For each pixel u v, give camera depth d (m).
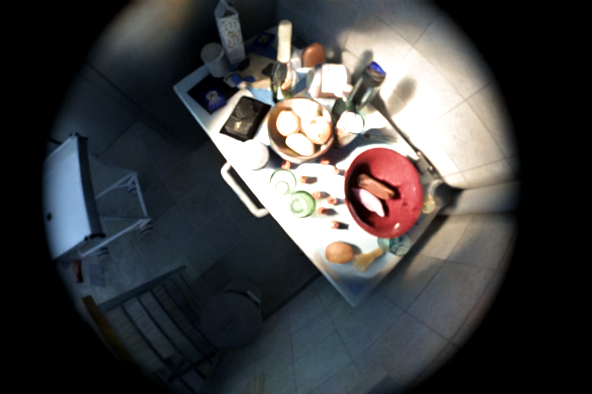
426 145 0.670
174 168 1.467
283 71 0.468
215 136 0.619
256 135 0.621
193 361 1.181
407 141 0.751
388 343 0.432
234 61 0.662
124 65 0.523
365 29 0.531
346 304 0.766
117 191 1.413
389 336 0.452
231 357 0.963
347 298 0.540
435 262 0.560
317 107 0.561
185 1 0.483
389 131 0.645
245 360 0.845
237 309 0.897
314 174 0.603
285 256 1.375
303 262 1.371
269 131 0.558
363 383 0.199
